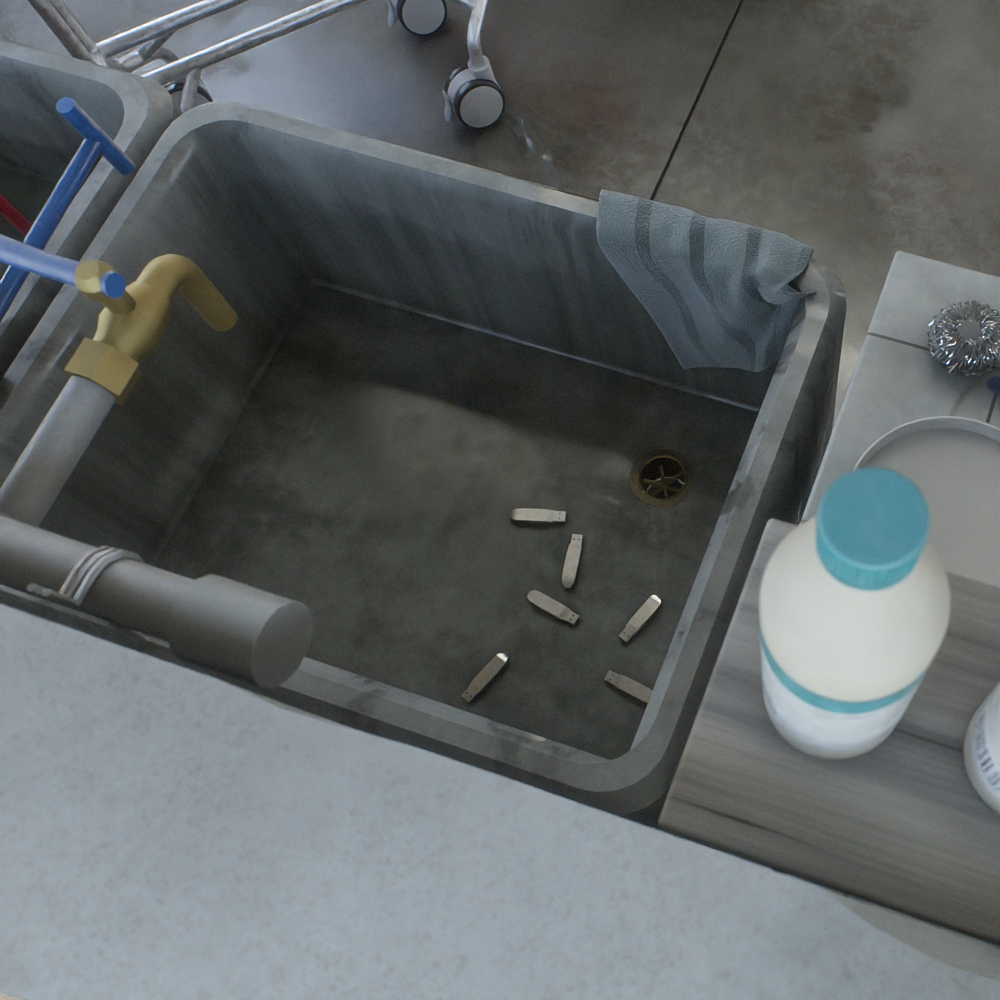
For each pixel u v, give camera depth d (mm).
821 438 1072
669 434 1170
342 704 814
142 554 1111
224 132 1017
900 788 458
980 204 1941
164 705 406
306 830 388
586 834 388
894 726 441
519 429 1175
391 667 1084
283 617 466
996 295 907
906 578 303
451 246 1072
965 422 807
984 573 776
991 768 411
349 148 995
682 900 379
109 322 584
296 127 1004
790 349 921
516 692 1074
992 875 445
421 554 1126
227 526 1140
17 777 396
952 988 377
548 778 793
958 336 856
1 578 477
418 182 991
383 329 1221
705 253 948
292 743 402
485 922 376
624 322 1100
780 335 980
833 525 277
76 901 381
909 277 914
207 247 1065
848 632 312
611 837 387
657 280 991
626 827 389
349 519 1141
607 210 955
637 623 1087
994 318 867
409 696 825
